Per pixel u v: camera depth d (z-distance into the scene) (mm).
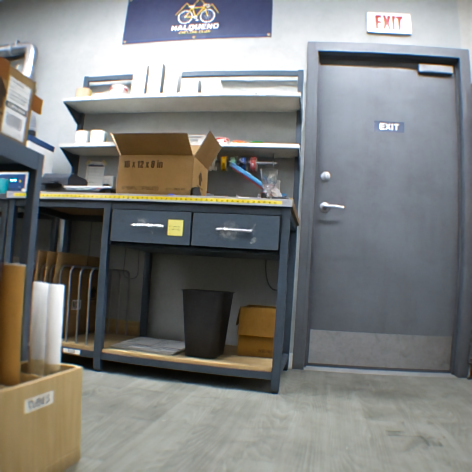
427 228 2887
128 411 1700
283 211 2240
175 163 2418
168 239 2313
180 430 1537
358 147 3015
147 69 2978
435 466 1256
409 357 2829
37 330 1146
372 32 2962
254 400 2026
